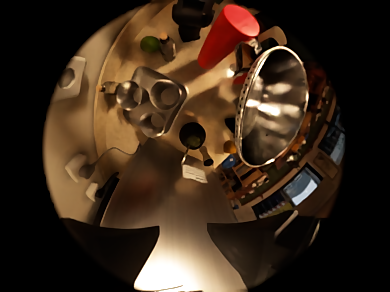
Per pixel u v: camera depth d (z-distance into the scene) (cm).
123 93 13.7
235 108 8.7
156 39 8.6
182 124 27.4
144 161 17.6
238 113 7.8
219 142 34.5
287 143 13.1
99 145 20.7
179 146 32.7
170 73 17.3
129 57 11.3
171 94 19.6
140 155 18.0
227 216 18.5
